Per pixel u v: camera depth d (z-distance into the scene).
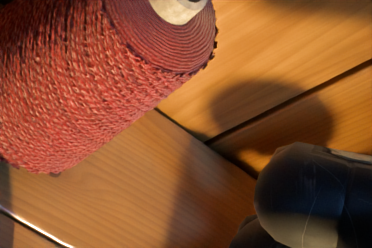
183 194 0.632
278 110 0.627
